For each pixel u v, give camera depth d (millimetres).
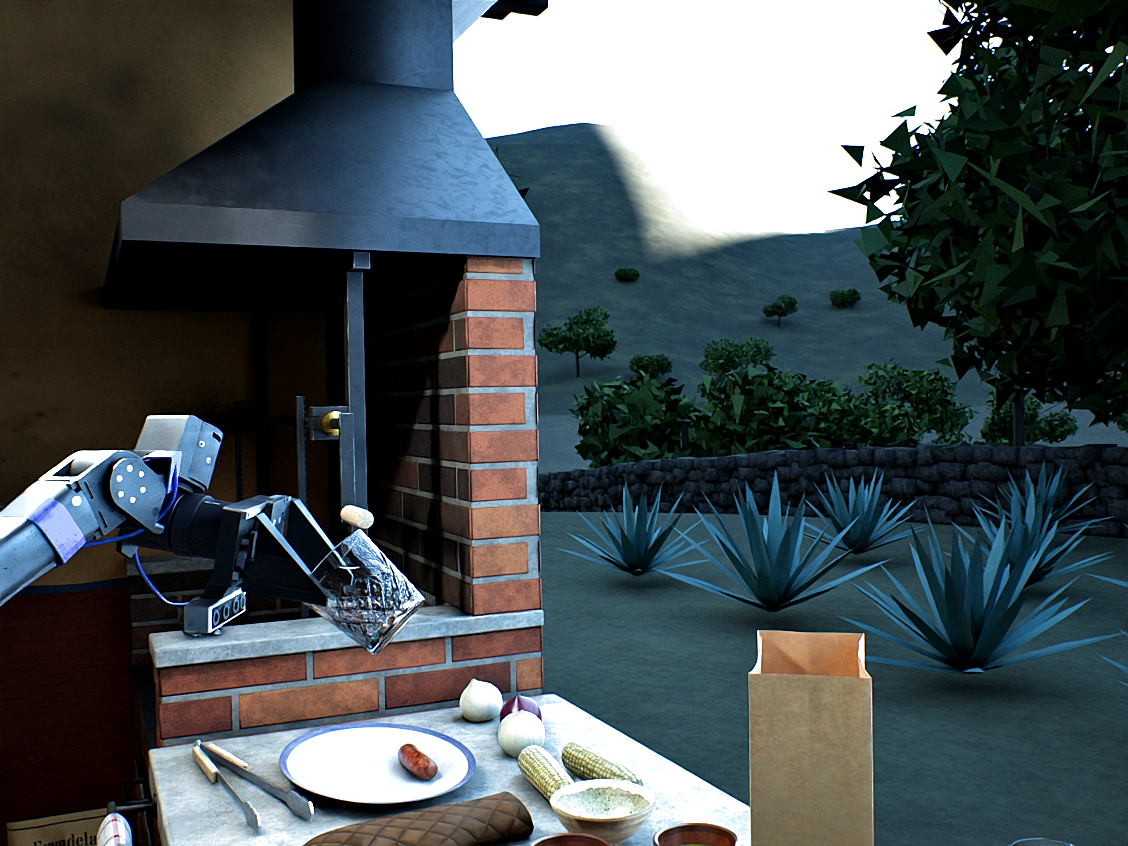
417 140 2135
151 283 2831
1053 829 3476
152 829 2098
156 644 1745
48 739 2734
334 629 1846
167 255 2773
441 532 2103
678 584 8394
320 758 1620
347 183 1912
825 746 935
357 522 1662
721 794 1462
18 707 2705
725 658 5945
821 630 6609
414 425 2256
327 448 3044
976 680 5351
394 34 2341
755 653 6047
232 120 2936
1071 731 4492
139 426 2832
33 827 2569
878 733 4544
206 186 1776
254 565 956
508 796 1366
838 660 1104
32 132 2725
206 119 2907
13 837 2544
